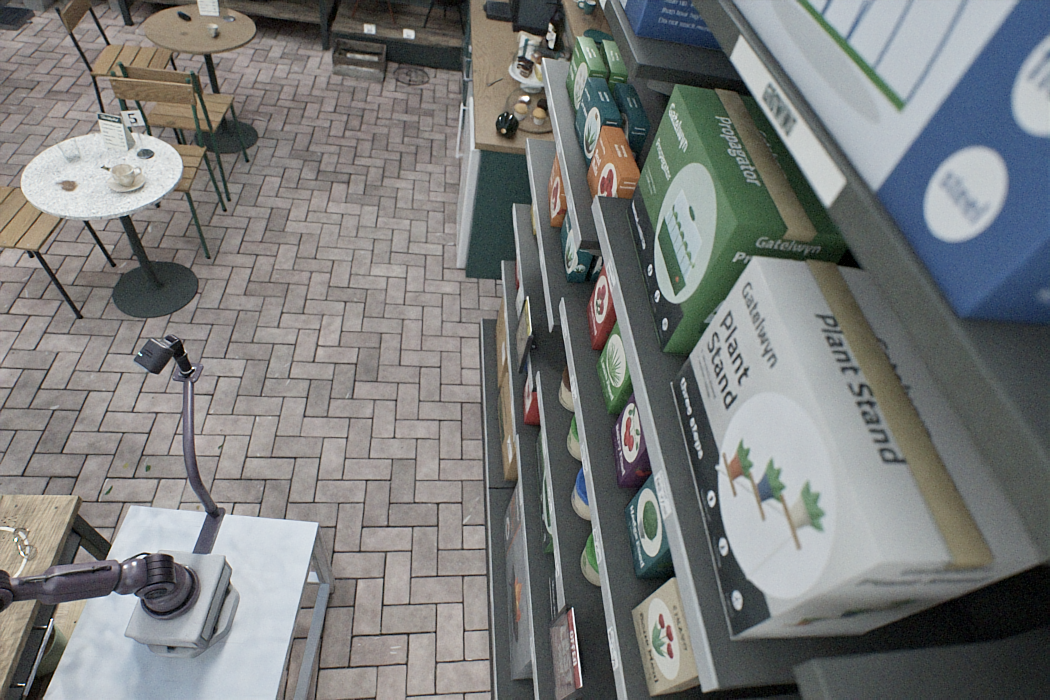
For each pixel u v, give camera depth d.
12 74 3.831
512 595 2.067
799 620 0.659
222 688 1.425
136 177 2.371
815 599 0.587
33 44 4.100
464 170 3.158
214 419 2.547
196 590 1.381
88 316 2.751
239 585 1.583
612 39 2.522
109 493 2.258
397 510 2.449
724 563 0.755
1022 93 0.367
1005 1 0.380
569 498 1.535
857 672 0.516
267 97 4.210
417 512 2.460
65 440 2.355
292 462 2.493
